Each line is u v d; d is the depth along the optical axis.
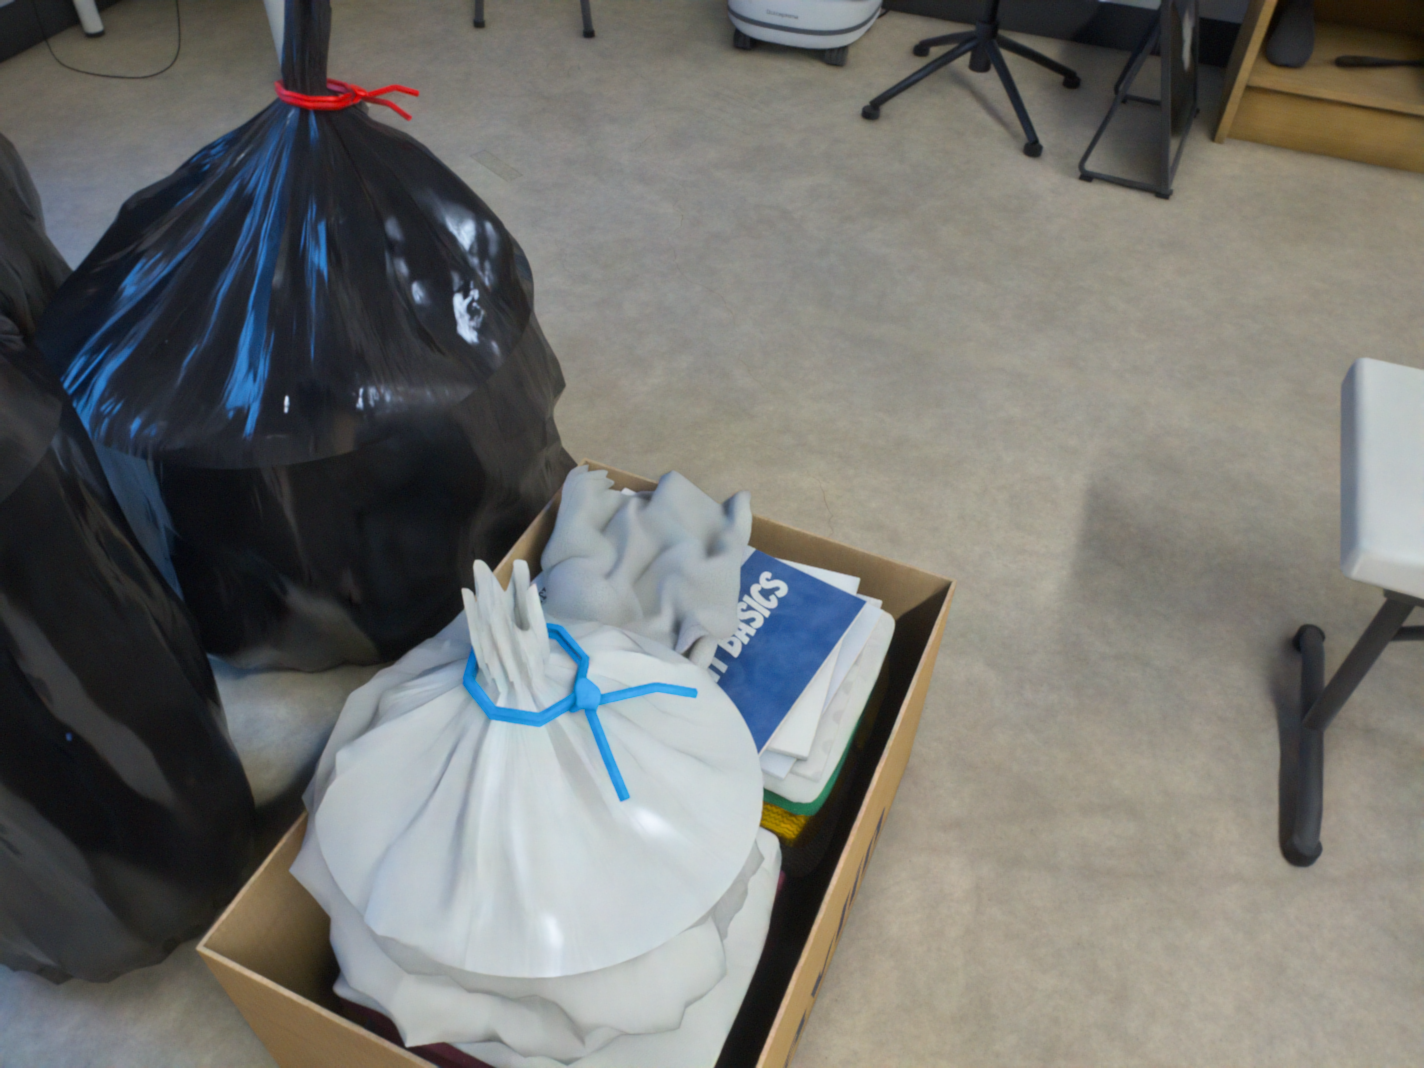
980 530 1.554
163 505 1.108
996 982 1.121
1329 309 1.937
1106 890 1.191
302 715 1.321
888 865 1.206
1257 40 2.188
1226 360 1.831
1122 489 1.616
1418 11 2.367
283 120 1.157
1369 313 1.931
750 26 2.505
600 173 2.202
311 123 1.156
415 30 2.641
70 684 0.865
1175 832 1.240
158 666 0.918
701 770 0.745
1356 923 1.172
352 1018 0.983
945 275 1.983
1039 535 1.549
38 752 0.862
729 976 0.846
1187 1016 1.102
